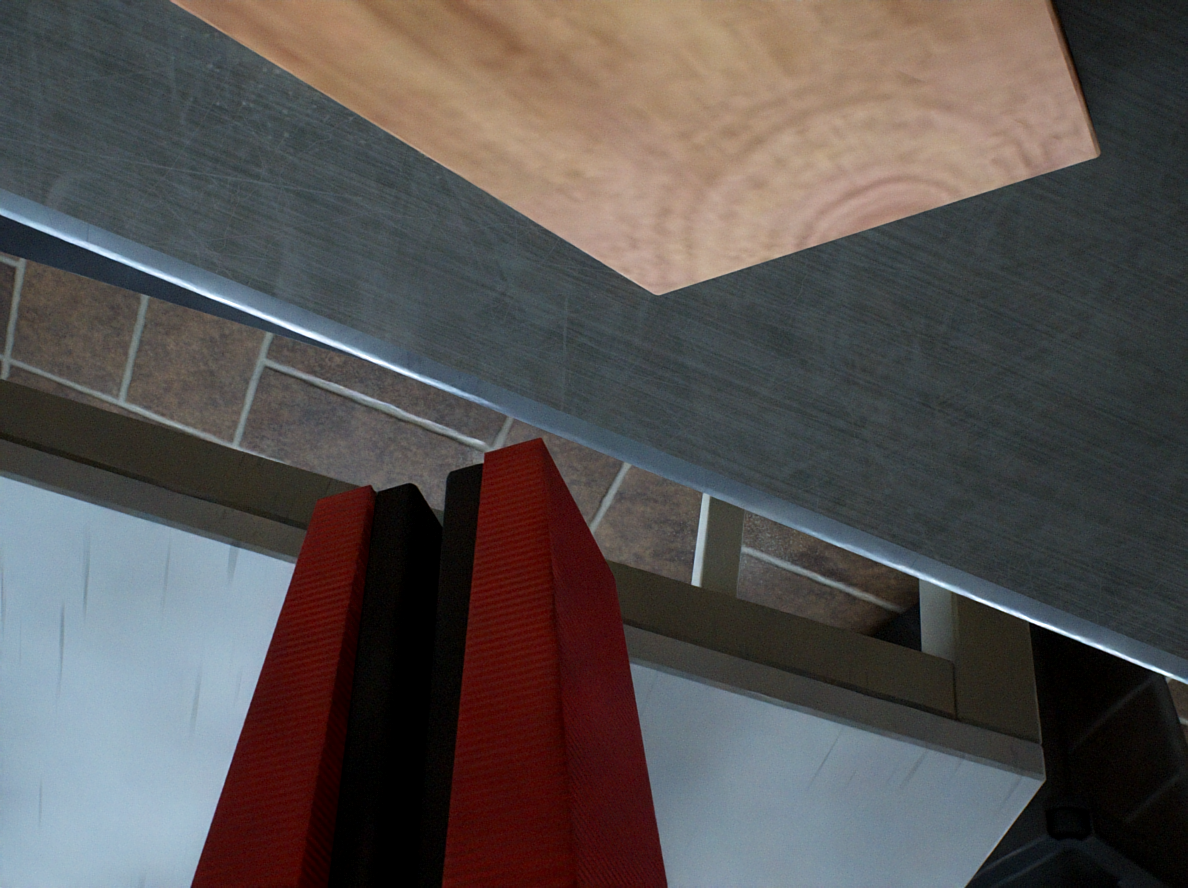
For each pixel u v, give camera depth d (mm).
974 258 363
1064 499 404
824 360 387
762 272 374
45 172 387
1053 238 357
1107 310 366
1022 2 256
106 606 512
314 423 1645
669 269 357
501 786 51
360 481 1688
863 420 397
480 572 59
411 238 383
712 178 308
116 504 483
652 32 243
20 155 384
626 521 1667
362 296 396
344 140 368
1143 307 364
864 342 382
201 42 358
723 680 494
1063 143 323
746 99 274
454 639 58
